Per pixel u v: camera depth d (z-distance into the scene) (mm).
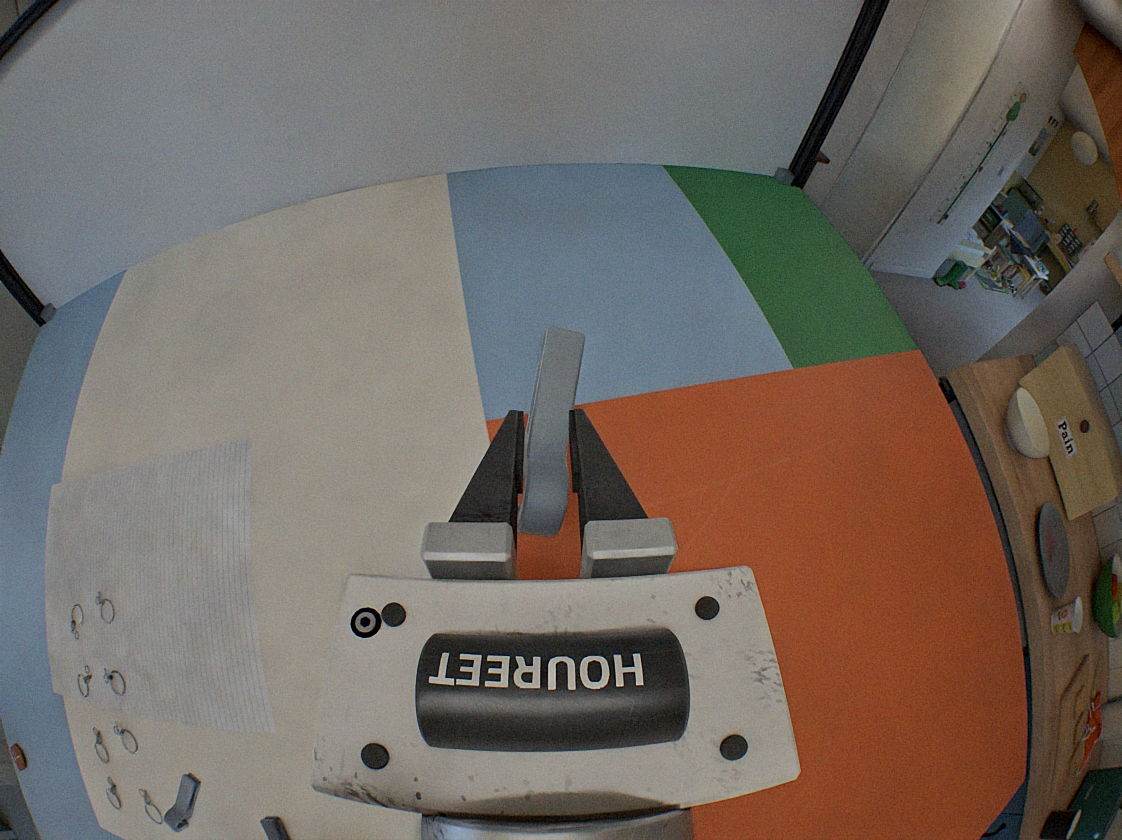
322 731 69
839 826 241
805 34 417
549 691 71
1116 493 302
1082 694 237
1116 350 364
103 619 252
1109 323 375
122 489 325
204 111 340
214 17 227
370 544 350
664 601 96
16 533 247
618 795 63
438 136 534
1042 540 417
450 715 68
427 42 391
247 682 273
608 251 539
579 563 362
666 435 426
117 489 324
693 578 101
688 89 529
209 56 273
